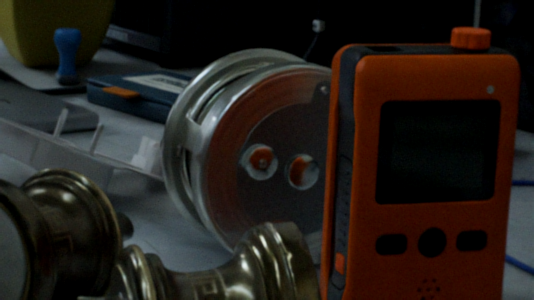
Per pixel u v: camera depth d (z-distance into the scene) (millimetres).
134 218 772
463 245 598
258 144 672
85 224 604
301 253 513
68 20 1164
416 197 587
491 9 1052
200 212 678
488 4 1053
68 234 599
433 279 600
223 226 676
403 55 578
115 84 1036
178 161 706
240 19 1228
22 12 1147
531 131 1033
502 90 588
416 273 594
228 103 665
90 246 604
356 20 1166
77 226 602
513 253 743
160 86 1035
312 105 681
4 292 569
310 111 681
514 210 824
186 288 514
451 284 600
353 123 581
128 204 798
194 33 1203
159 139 954
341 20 1181
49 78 1140
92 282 607
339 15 1182
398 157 581
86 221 604
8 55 1231
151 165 835
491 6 1052
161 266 511
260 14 1263
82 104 1050
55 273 569
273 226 526
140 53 1272
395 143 579
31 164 800
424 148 583
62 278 601
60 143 804
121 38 1245
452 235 595
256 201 679
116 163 803
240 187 674
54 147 789
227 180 671
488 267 604
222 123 664
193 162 673
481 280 604
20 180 836
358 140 575
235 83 675
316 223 695
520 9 1030
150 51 1284
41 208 600
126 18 1243
